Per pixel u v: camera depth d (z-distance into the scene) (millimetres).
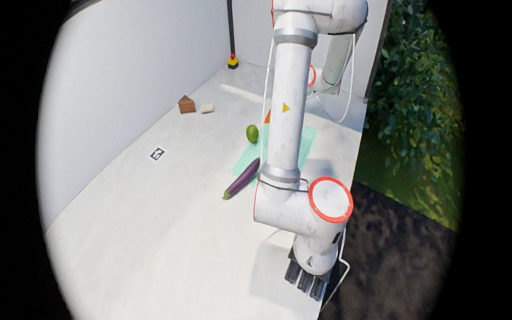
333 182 522
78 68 729
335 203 482
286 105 467
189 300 588
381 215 1675
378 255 1464
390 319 1182
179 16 1113
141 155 1002
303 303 571
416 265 1376
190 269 647
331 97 1258
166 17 1041
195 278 629
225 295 596
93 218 774
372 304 1258
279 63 466
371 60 1112
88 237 719
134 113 1036
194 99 1314
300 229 506
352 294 1314
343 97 1255
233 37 1571
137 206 808
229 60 1546
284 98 467
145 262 662
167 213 784
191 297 594
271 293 594
